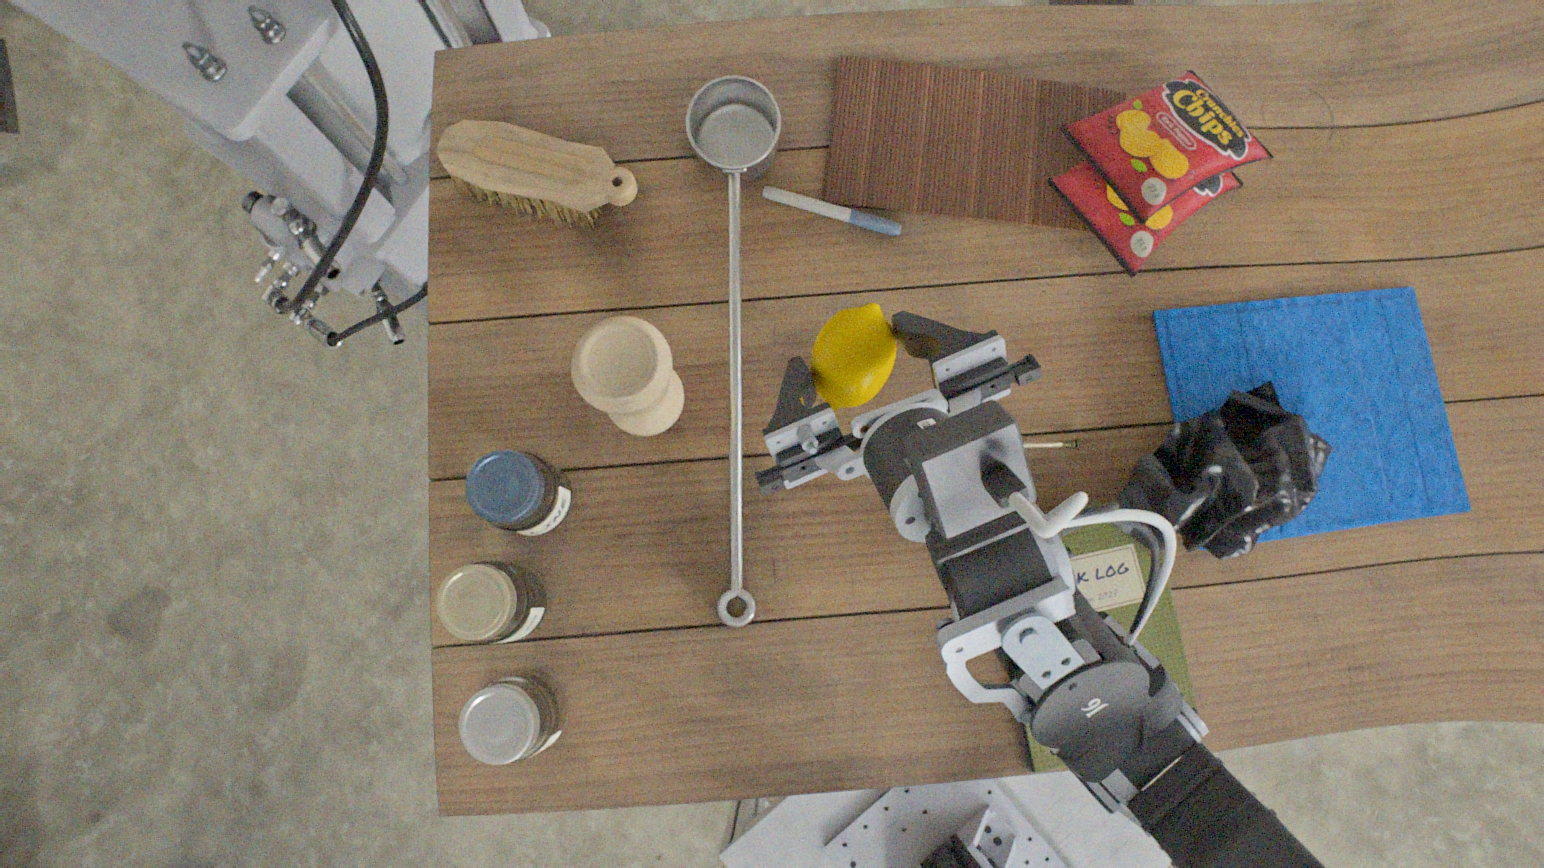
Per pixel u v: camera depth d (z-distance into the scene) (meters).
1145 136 0.729
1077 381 0.784
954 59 0.840
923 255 0.805
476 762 0.729
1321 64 0.841
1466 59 0.840
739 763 0.729
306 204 1.212
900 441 0.449
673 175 0.820
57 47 1.802
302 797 1.538
